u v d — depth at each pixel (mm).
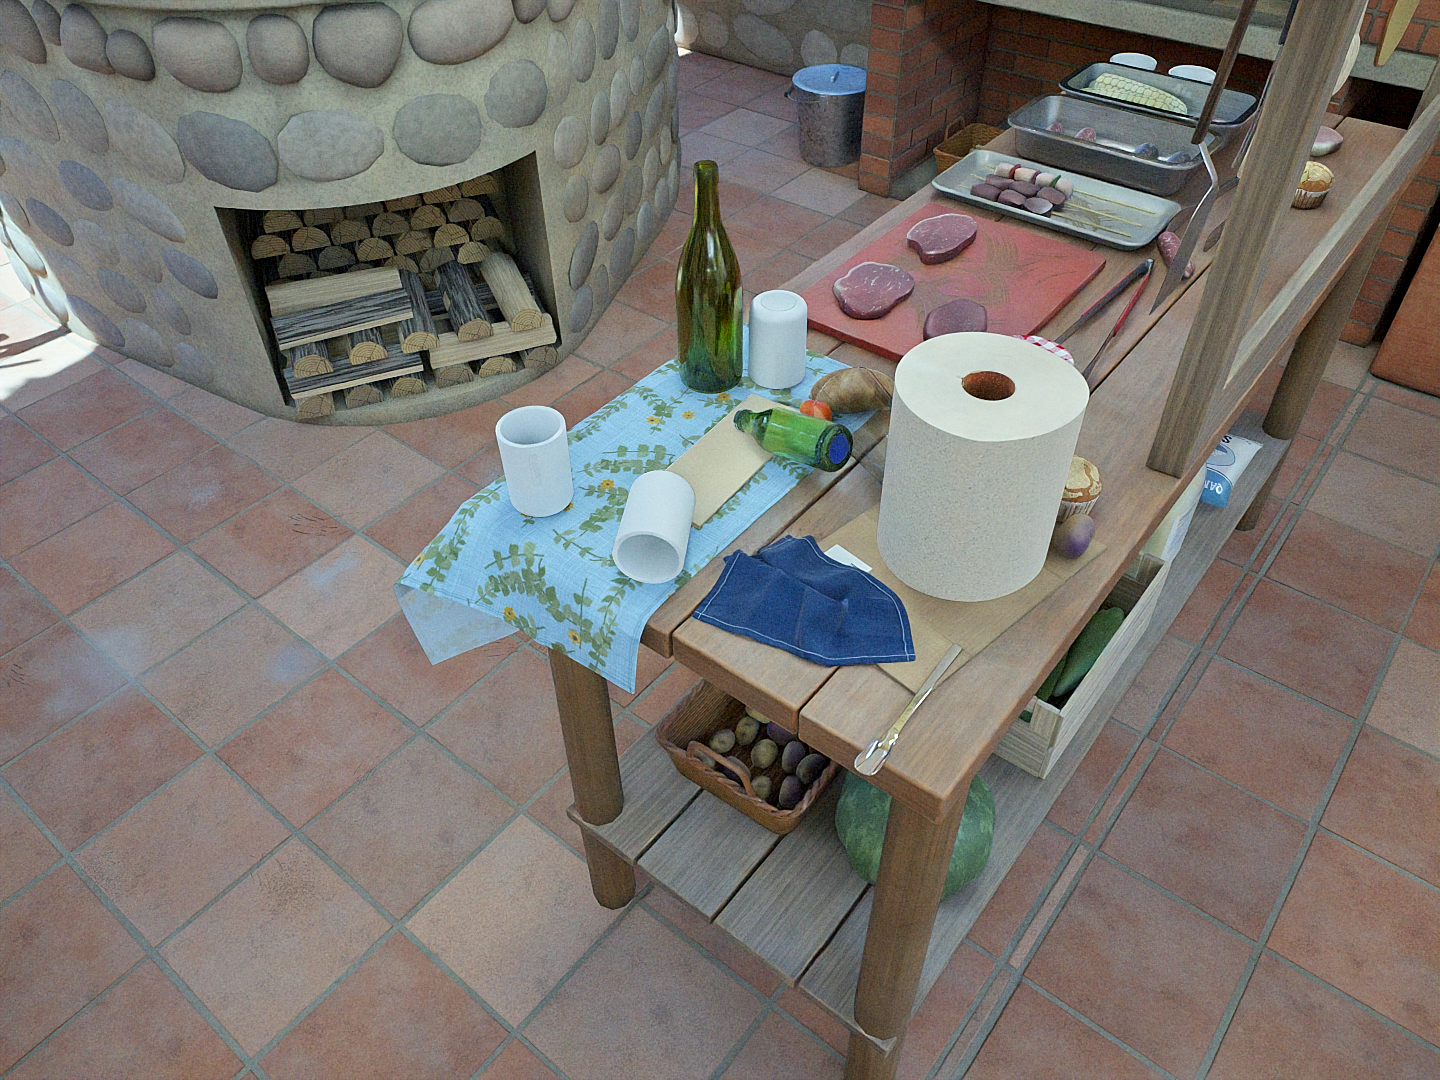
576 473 1230
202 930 1765
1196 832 1860
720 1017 1644
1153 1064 1583
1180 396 1144
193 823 1915
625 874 1724
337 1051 1618
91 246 2730
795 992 1669
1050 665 1033
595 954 1721
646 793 1637
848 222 3548
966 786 955
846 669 1011
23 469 2670
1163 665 2135
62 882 1835
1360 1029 1611
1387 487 2515
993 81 3820
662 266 3351
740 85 4451
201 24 2088
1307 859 1819
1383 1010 1631
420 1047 1620
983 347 1036
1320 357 2097
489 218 2966
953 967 1693
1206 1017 1630
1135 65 2065
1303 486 2524
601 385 2884
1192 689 2093
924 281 1506
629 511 1084
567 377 2916
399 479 2610
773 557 1104
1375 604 2244
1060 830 1871
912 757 937
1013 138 1890
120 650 2220
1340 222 1450
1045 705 1546
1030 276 1511
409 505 2539
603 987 1681
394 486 2591
